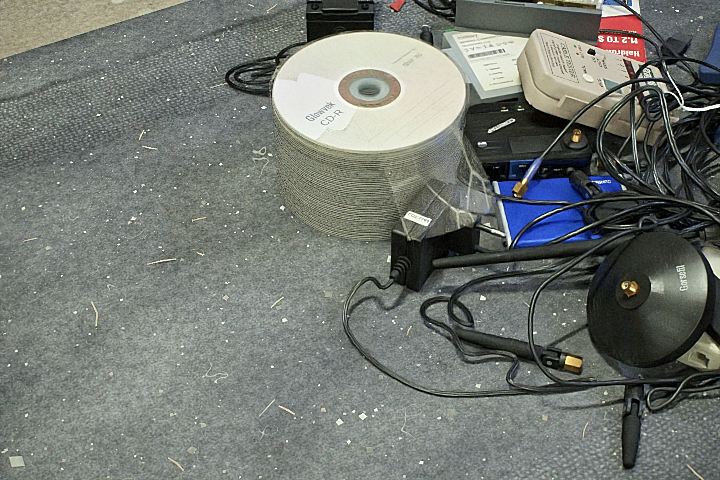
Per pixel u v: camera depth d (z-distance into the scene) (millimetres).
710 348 665
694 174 762
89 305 718
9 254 748
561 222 748
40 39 919
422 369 684
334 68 761
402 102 737
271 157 813
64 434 652
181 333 703
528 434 652
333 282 731
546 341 698
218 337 701
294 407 665
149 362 688
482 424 657
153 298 722
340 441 649
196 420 659
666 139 816
